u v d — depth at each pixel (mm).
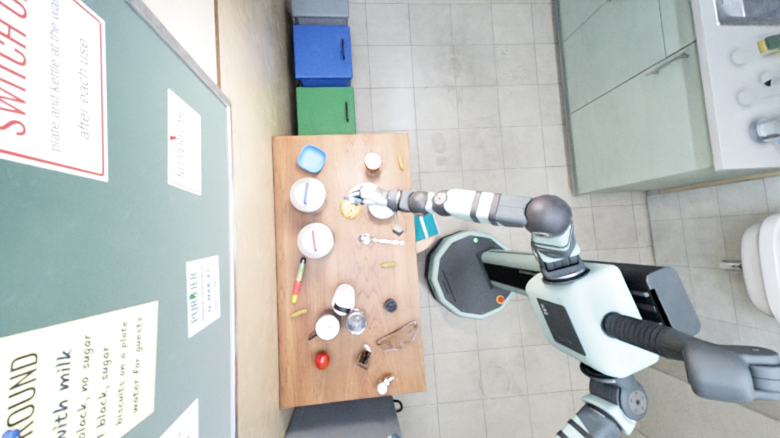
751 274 1338
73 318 318
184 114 545
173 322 483
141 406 406
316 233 1064
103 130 367
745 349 520
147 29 463
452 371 1936
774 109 1252
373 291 1192
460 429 1911
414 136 2042
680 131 1381
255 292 917
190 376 525
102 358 349
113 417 361
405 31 2098
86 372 329
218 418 619
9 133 267
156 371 440
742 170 1427
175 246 497
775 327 1552
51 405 291
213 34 732
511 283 1494
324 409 1347
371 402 1378
